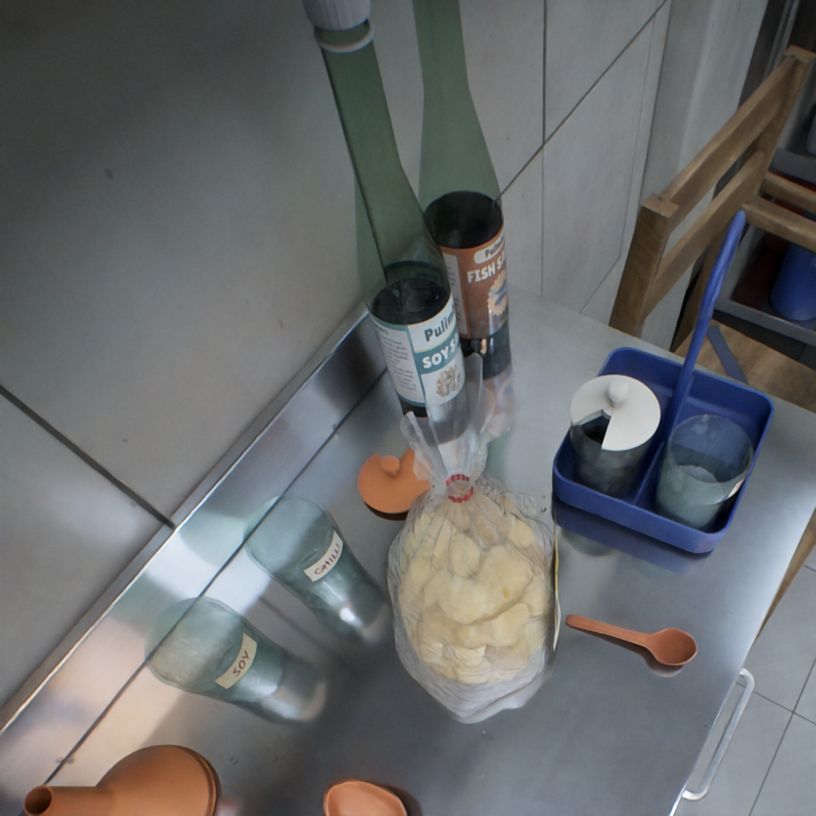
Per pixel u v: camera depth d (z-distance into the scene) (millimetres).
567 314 527
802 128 1102
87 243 276
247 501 432
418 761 394
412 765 393
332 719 404
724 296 1383
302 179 363
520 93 515
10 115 232
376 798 360
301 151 353
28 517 313
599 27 576
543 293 759
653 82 749
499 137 519
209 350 362
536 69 519
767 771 1228
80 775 392
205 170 308
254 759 395
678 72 740
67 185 259
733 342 916
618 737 399
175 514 390
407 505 451
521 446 479
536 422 487
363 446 480
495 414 490
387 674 415
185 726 403
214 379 375
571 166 662
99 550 361
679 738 399
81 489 332
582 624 424
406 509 451
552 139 599
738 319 1642
